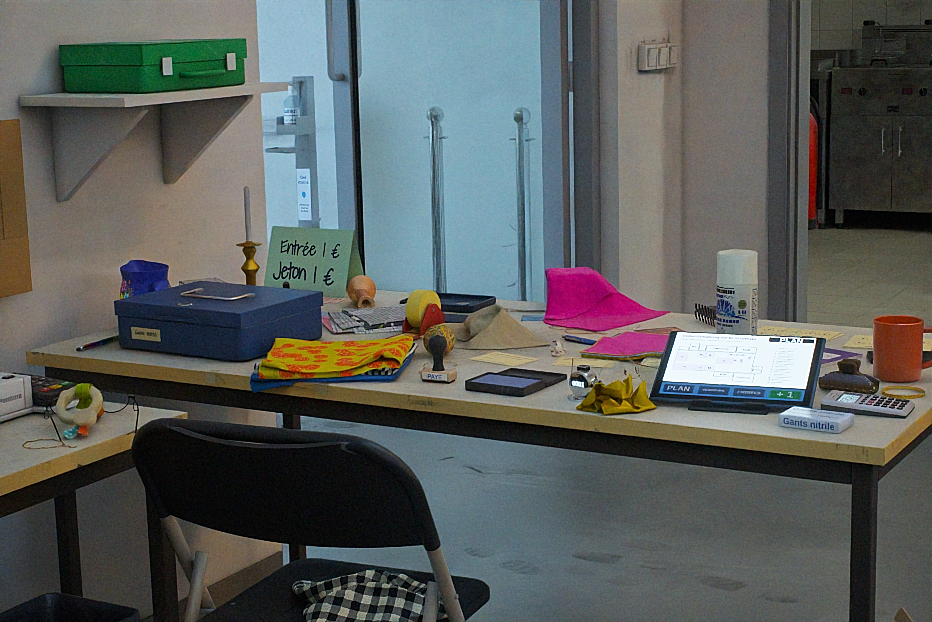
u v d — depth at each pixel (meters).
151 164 3.453
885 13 9.832
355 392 2.704
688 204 5.934
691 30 5.816
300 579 2.689
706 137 5.856
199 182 3.593
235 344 2.910
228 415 3.739
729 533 4.237
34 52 3.142
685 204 5.939
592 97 5.396
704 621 3.649
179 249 3.551
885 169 9.309
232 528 2.410
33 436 2.451
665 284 5.863
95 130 3.139
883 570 3.939
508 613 3.726
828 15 10.005
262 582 2.671
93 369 2.987
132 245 3.420
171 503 2.459
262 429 2.285
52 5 3.175
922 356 2.657
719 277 2.686
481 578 3.955
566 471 4.826
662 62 5.616
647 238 5.698
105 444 2.415
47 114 3.183
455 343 3.025
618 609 3.733
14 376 2.564
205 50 3.219
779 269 5.793
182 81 3.169
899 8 9.786
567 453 5.016
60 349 3.071
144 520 3.513
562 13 5.344
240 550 3.813
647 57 5.518
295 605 2.574
